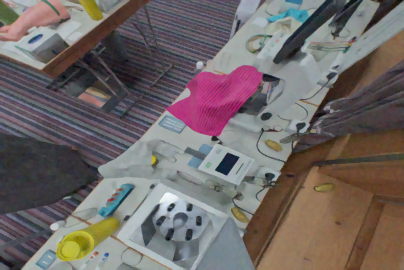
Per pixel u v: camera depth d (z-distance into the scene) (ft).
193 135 1.853
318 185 1.676
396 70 1.202
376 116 1.143
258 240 1.882
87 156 4.289
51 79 5.075
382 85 1.261
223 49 2.240
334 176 1.709
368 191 1.708
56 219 3.826
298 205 1.671
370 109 1.231
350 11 2.191
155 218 1.365
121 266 1.413
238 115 1.762
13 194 2.322
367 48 1.717
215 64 2.162
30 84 5.026
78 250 1.070
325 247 1.553
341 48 2.170
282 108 1.335
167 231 1.306
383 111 1.071
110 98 4.345
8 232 3.753
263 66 1.007
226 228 0.912
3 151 2.346
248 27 2.363
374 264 1.303
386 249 1.299
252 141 1.822
